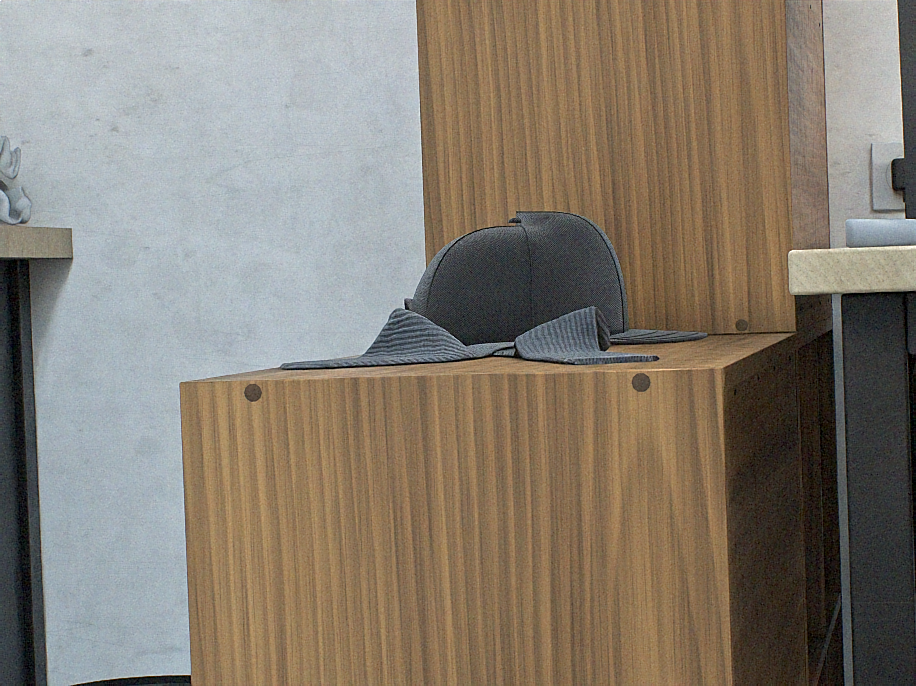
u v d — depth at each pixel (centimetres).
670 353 159.4
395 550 137.5
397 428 137.2
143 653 291.0
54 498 293.0
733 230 202.1
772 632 165.3
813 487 235.3
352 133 282.4
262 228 285.4
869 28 267.9
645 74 203.4
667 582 133.9
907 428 136.6
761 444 160.7
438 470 136.8
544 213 188.1
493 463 136.0
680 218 203.1
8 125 292.6
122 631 291.5
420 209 280.8
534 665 135.9
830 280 134.2
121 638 291.6
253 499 139.4
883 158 267.2
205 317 287.5
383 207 281.8
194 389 140.0
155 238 288.6
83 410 291.6
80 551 292.4
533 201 206.0
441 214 208.0
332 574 138.5
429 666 137.3
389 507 137.5
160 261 288.6
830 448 268.6
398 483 137.4
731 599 134.2
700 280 202.9
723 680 133.4
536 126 205.7
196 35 286.5
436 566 137.0
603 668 134.9
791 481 190.5
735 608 137.5
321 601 138.7
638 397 133.9
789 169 200.8
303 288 284.5
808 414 235.1
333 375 142.0
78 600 292.7
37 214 292.1
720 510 133.1
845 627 271.0
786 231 201.1
